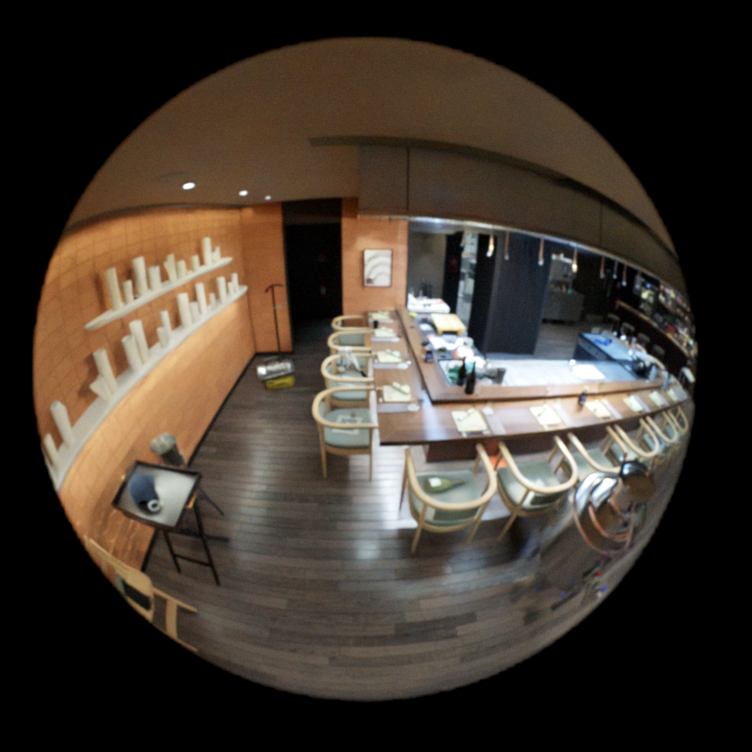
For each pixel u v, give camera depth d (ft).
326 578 5.513
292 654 3.601
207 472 8.163
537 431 6.334
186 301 7.509
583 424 6.395
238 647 3.440
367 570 5.739
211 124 1.709
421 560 5.930
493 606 4.527
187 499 4.178
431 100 1.615
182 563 5.192
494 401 7.531
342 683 2.919
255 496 7.557
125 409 5.404
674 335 13.569
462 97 1.433
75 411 3.574
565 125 1.213
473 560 5.773
